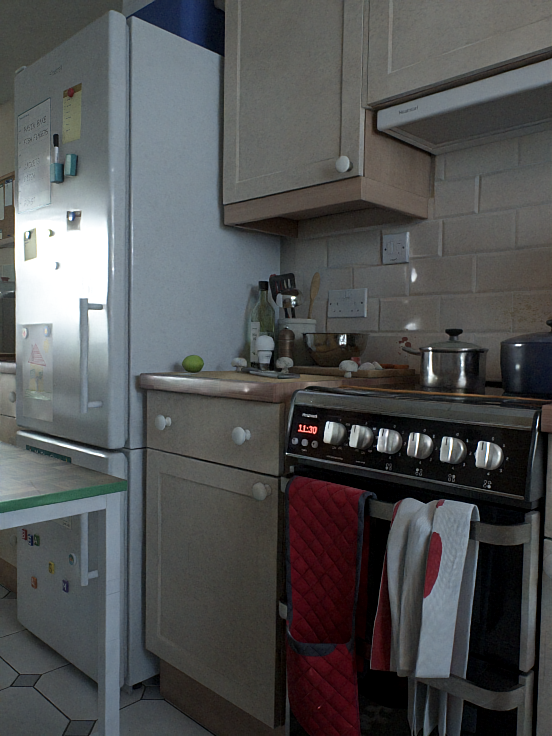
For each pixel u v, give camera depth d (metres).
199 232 1.818
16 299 2.022
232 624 1.450
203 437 1.499
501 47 1.226
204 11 1.972
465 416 0.995
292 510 1.151
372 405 1.123
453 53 1.297
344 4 1.492
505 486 0.933
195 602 1.546
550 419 0.903
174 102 1.733
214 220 1.856
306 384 1.373
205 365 1.857
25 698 1.719
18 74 1.971
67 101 1.749
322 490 1.105
